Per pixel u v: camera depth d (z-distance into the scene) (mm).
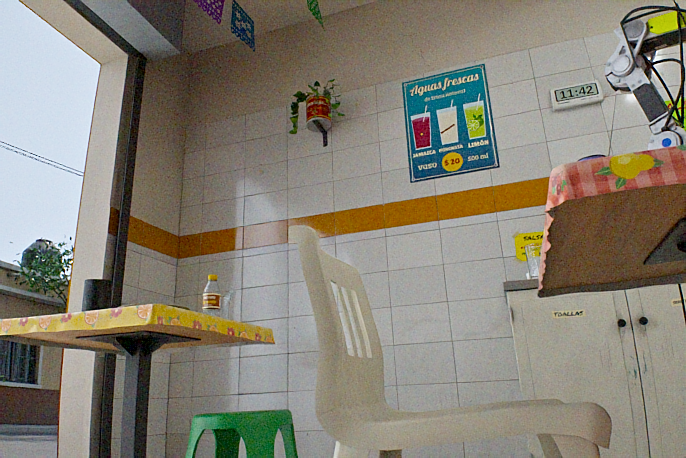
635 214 730
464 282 2623
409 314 2665
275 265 3011
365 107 3133
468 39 3048
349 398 934
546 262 985
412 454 2462
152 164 3163
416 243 2768
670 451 1774
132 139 2891
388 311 2706
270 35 3569
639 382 1889
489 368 2464
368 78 3198
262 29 3564
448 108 2942
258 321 2937
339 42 3355
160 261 3090
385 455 1175
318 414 815
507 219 2650
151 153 3169
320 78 3319
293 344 2826
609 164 619
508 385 2415
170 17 3032
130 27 2846
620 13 2784
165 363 3004
